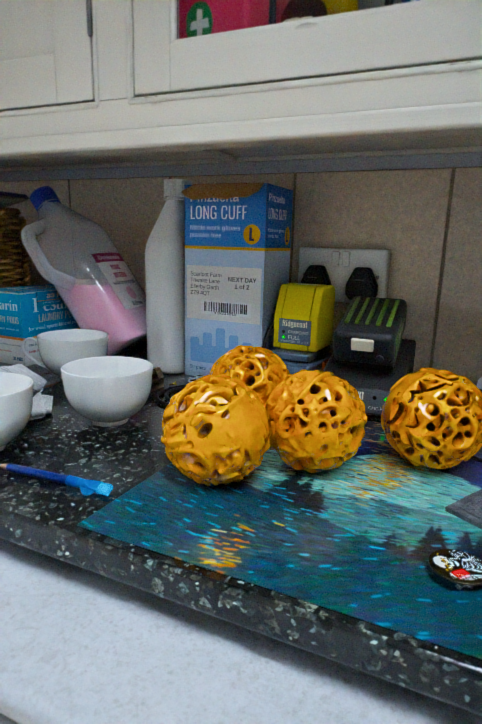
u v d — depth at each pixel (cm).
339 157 83.8
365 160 83.3
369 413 66.6
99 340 77.5
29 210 114.6
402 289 83.9
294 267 91.0
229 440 42.5
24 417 51.9
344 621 30.7
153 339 83.9
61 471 49.0
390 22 48.6
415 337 84.6
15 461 50.9
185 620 38.0
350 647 30.4
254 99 55.6
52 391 74.0
